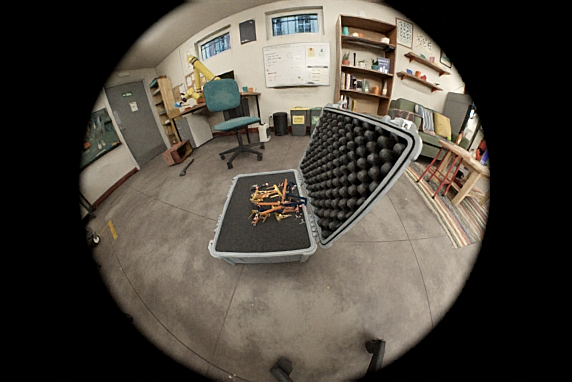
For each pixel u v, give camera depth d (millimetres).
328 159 443
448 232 362
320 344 203
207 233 588
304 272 430
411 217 540
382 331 181
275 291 374
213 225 632
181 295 310
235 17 820
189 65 1360
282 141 1660
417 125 809
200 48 1201
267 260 429
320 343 206
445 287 176
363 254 450
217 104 1018
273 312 310
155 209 728
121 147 1160
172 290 315
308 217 470
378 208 644
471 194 375
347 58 1004
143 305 203
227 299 338
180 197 843
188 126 1630
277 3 663
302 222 452
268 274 431
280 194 557
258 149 1482
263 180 695
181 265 423
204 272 417
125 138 1244
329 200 384
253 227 455
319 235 383
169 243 510
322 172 476
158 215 677
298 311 309
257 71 1466
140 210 711
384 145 208
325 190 427
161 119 1935
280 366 133
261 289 381
